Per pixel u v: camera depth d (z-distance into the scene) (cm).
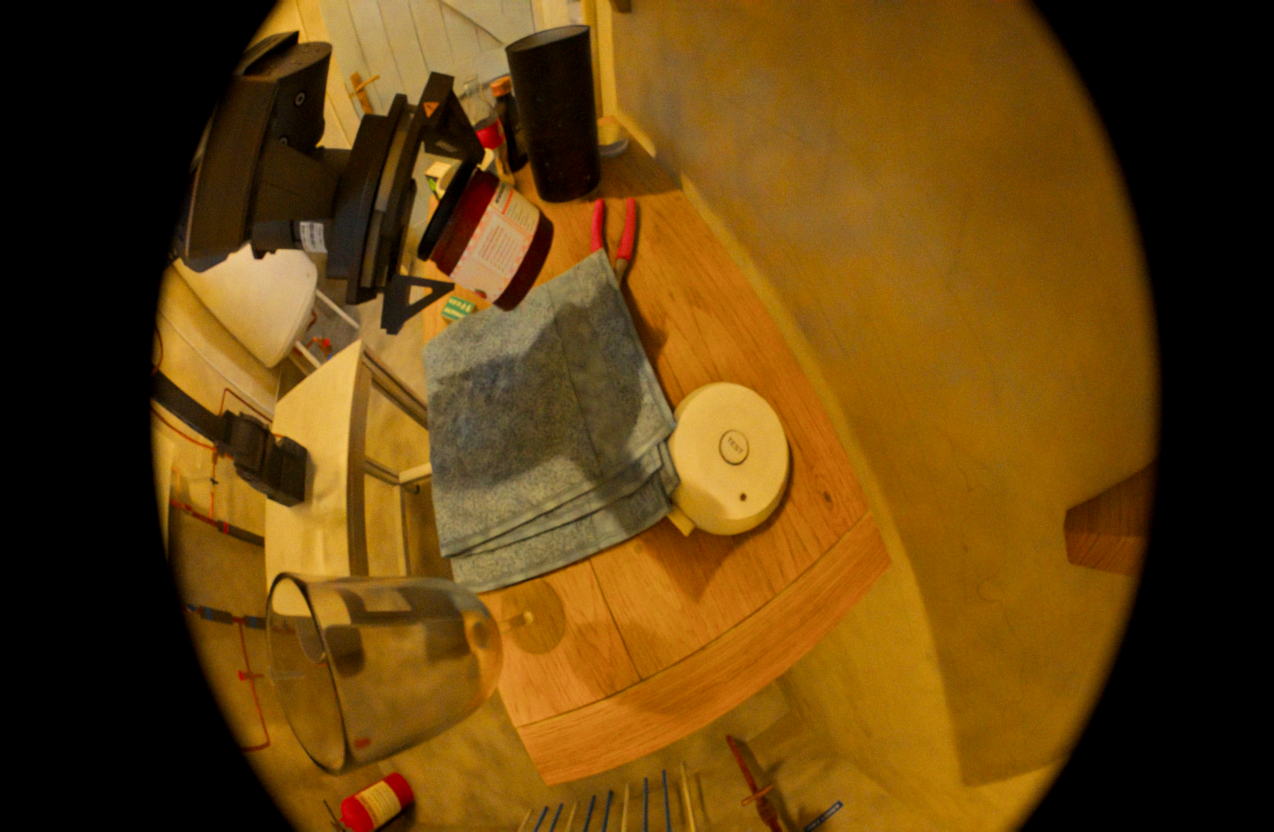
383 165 10.0
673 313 32.3
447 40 61.7
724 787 59.3
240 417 16.7
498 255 16.4
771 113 20.9
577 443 25.8
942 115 8.5
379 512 98.0
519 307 30.2
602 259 30.4
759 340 31.5
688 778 70.6
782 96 18.8
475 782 63.2
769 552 24.6
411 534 96.7
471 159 14.0
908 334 17.8
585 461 25.3
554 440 25.8
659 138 40.4
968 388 13.7
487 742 71.6
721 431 24.3
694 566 24.3
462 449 25.2
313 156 6.8
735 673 21.1
